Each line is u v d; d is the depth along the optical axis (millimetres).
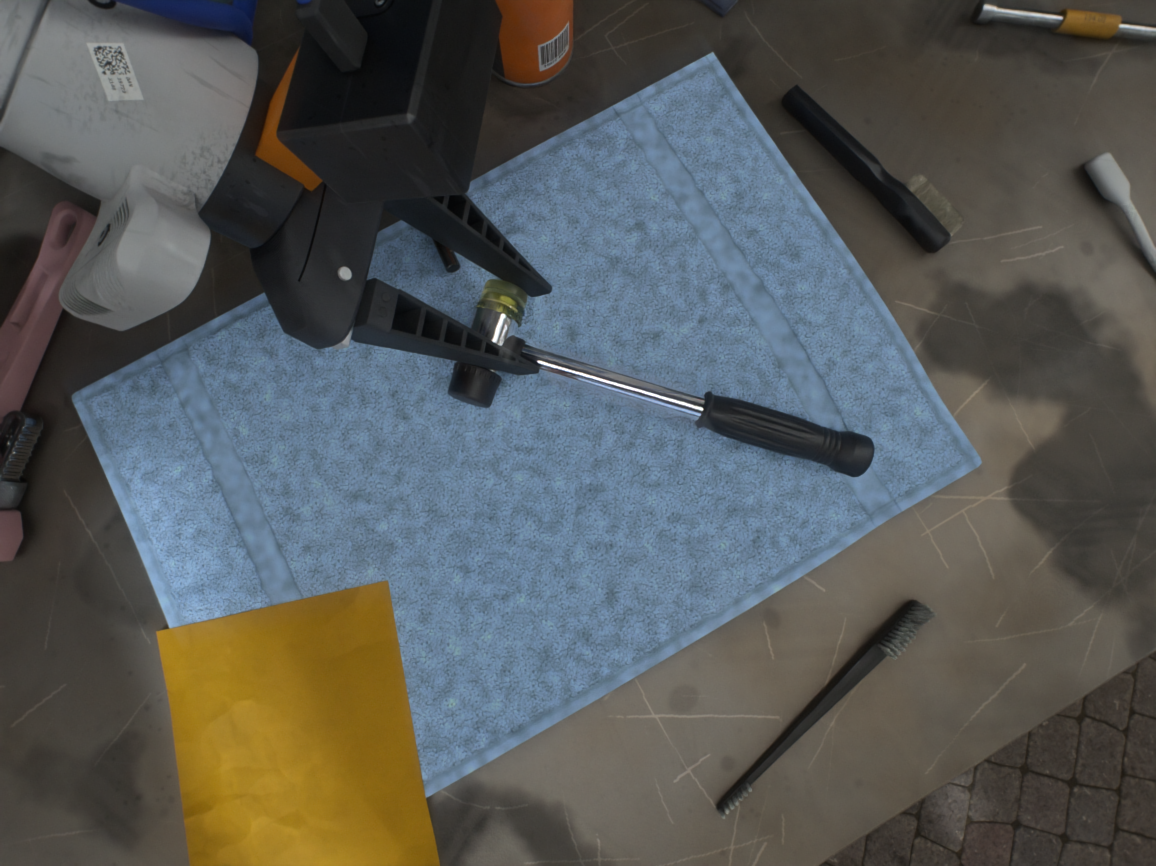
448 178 165
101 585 364
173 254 169
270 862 339
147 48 171
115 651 359
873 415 372
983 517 368
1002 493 369
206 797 347
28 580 364
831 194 394
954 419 371
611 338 378
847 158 388
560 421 372
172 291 175
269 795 344
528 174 392
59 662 358
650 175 392
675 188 391
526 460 369
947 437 370
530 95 404
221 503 366
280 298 237
